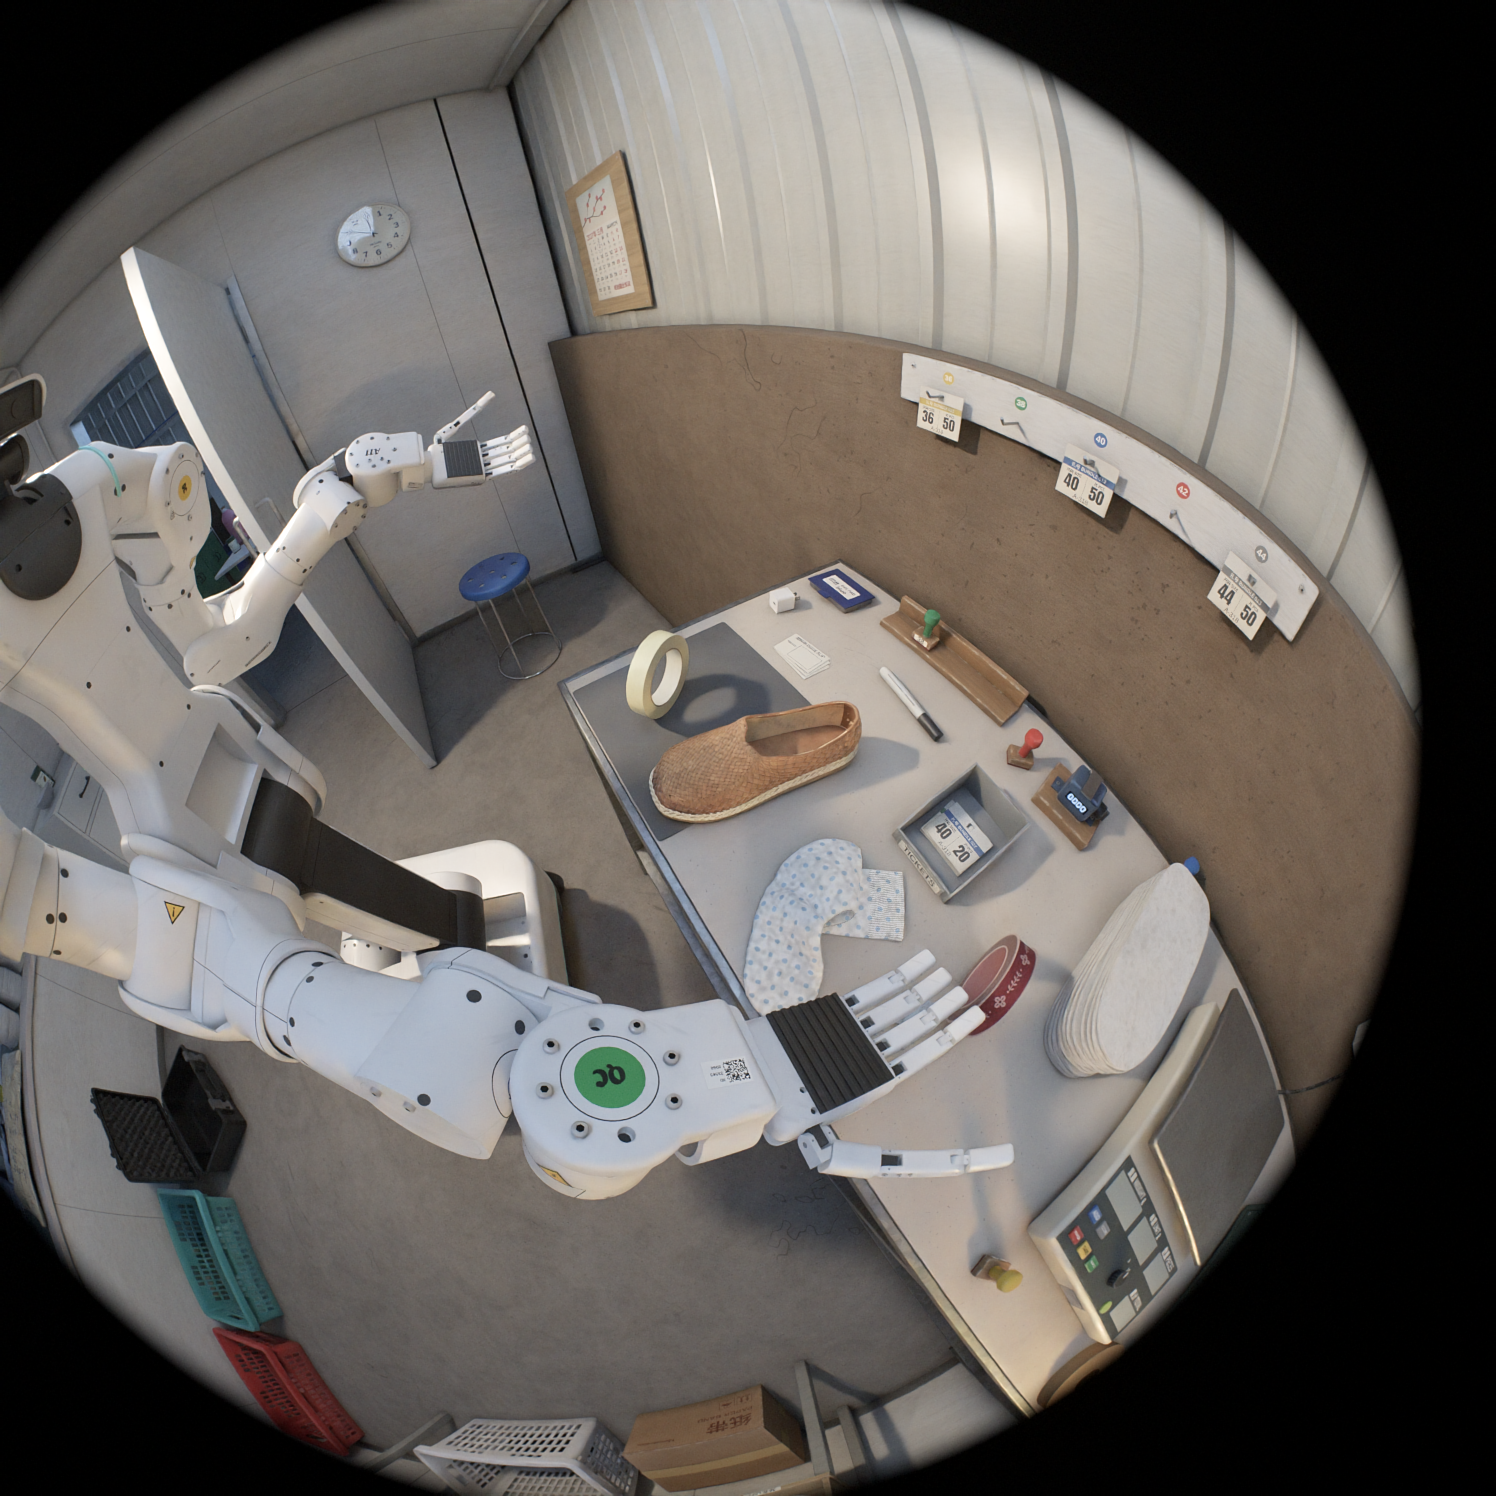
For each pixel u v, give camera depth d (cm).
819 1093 18.6
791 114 23.8
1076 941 33.2
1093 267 14.6
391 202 72.5
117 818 25.0
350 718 199.6
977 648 60.3
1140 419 24.0
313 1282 46.8
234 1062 99.3
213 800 35.7
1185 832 30.8
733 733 50.3
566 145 62.2
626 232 79.8
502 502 195.1
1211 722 24.8
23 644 11.1
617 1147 12.6
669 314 96.5
